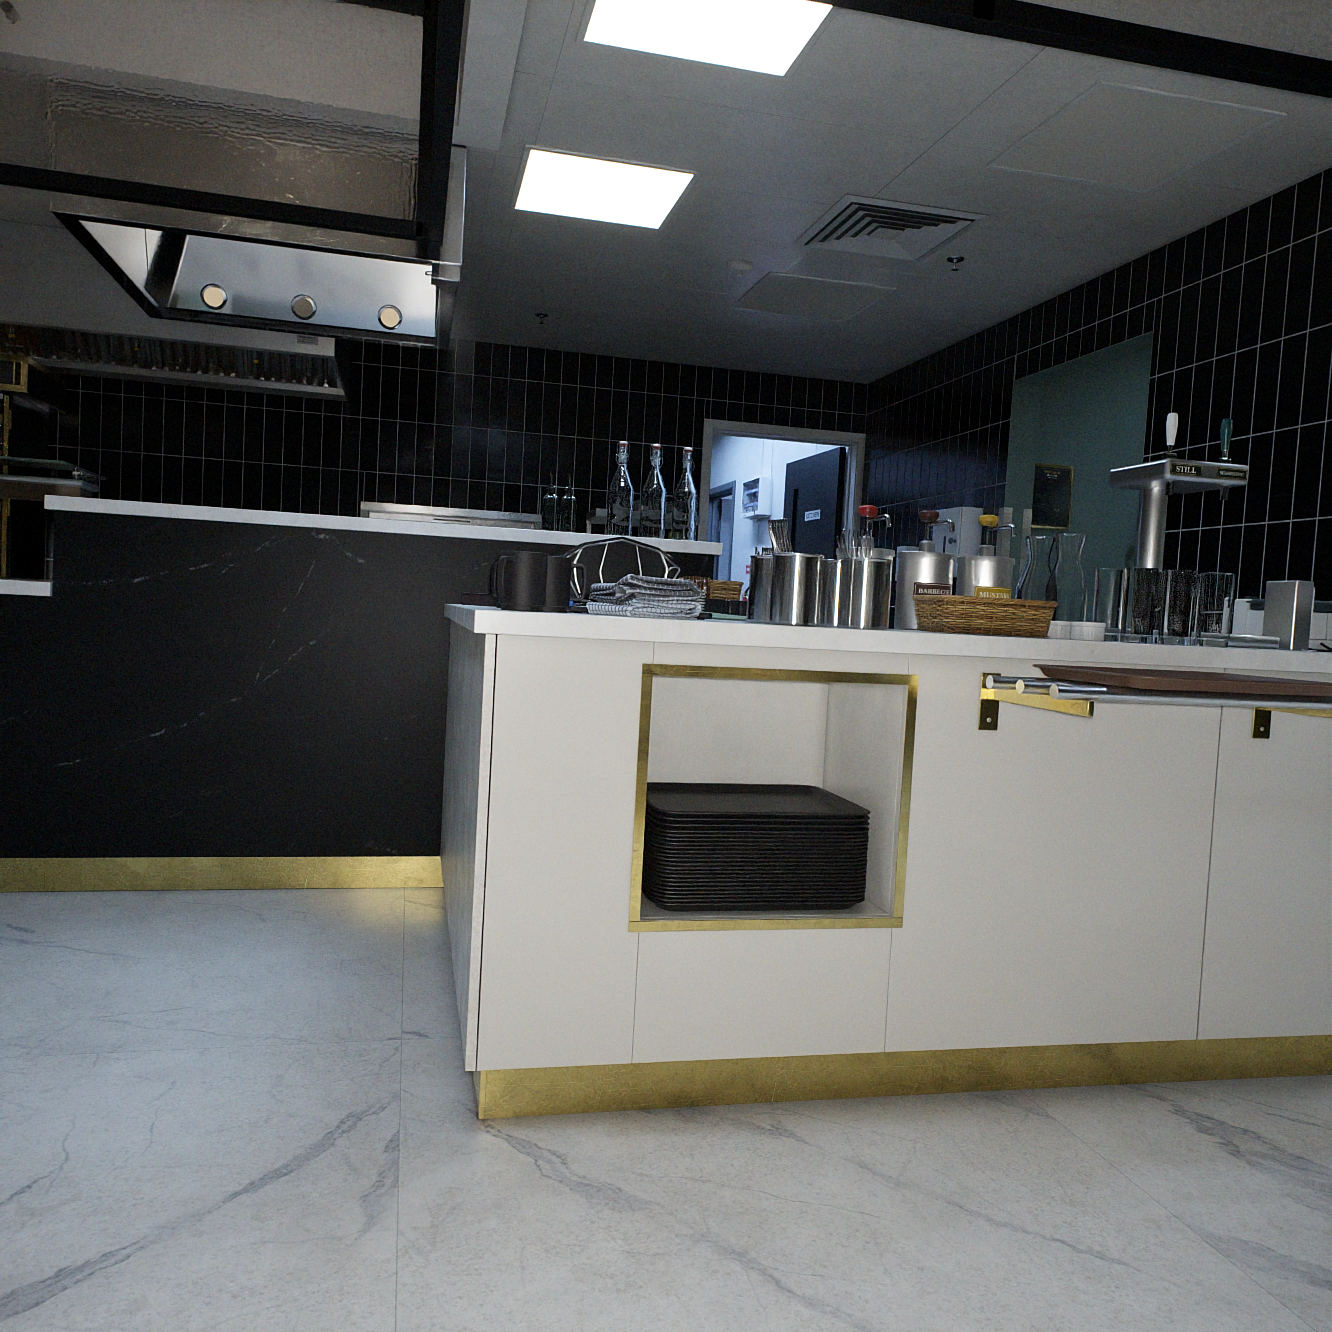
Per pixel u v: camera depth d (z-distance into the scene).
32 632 3.132
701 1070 2.016
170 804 3.244
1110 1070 2.219
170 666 3.221
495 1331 1.374
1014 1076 2.169
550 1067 1.949
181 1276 1.453
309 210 3.213
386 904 3.226
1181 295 4.099
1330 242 3.446
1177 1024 2.214
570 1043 1.924
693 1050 1.978
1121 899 2.166
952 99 3.125
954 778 2.066
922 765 2.049
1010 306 5.084
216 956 2.700
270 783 3.306
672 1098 2.006
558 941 1.908
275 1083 2.025
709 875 1.996
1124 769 2.150
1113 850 2.155
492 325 5.935
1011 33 2.001
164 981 2.515
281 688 3.296
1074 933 2.146
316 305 4.584
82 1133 1.812
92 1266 1.466
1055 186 3.696
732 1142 1.890
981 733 2.073
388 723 3.375
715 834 1.995
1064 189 3.717
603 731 1.904
